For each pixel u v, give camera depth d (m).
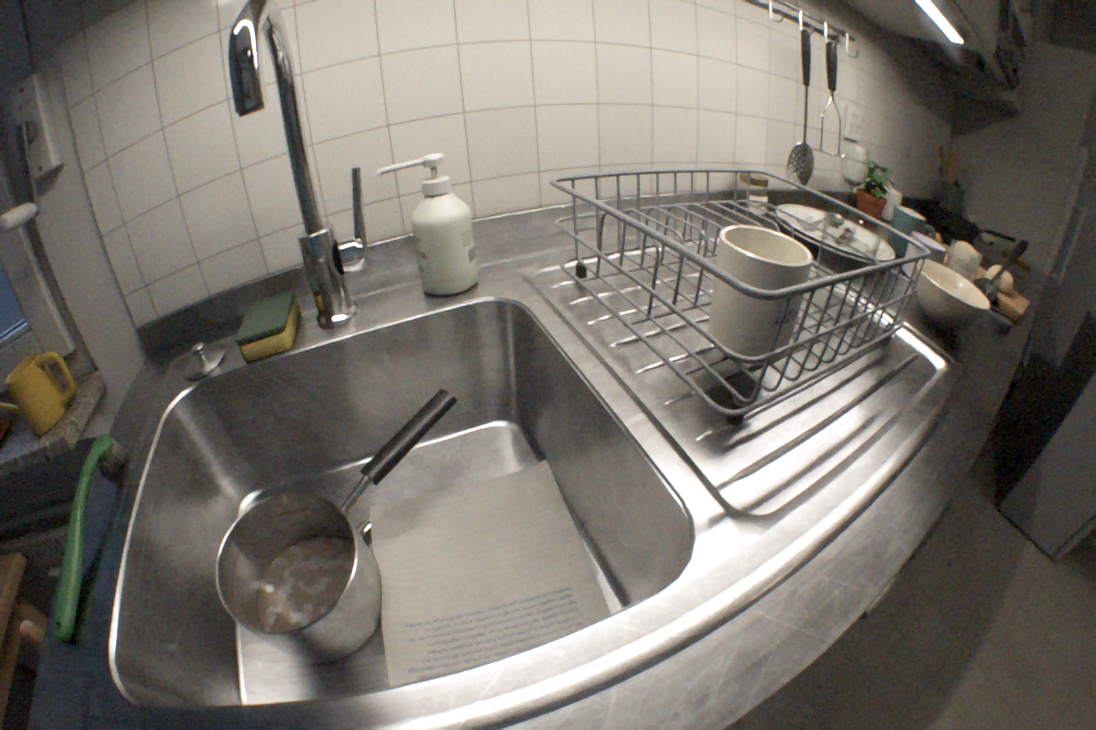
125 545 0.227
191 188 0.400
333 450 0.515
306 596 0.376
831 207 0.828
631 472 0.318
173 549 0.295
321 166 0.466
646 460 0.294
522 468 0.515
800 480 0.265
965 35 0.318
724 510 0.250
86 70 0.223
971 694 0.465
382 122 0.463
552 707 0.167
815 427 0.299
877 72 0.633
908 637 0.712
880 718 0.563
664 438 0.305
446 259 0.465
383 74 0.425
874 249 0.576
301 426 0.482
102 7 0.185
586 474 0.403
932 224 0.860
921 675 0.600
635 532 0.328
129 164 0.333
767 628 0.184
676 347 0.402
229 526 0.428
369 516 0.467
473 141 0.522
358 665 0.324
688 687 0.167
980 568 0.759
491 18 0.421
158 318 0.467
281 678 0.301
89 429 0.439
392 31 0.393
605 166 0.607
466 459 0.531
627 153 0.605
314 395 0.469
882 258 0.516
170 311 0.471
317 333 0.457
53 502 0.500
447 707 0.168
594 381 0.360
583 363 0.381
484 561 0.418
